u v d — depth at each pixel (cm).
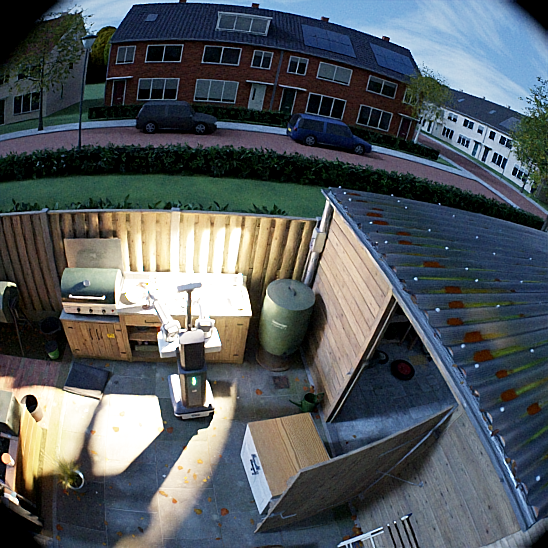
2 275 334.8
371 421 395.8
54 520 191.7
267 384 418.3
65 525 193.6
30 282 356.3
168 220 361.1
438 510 173.8
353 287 334.2
